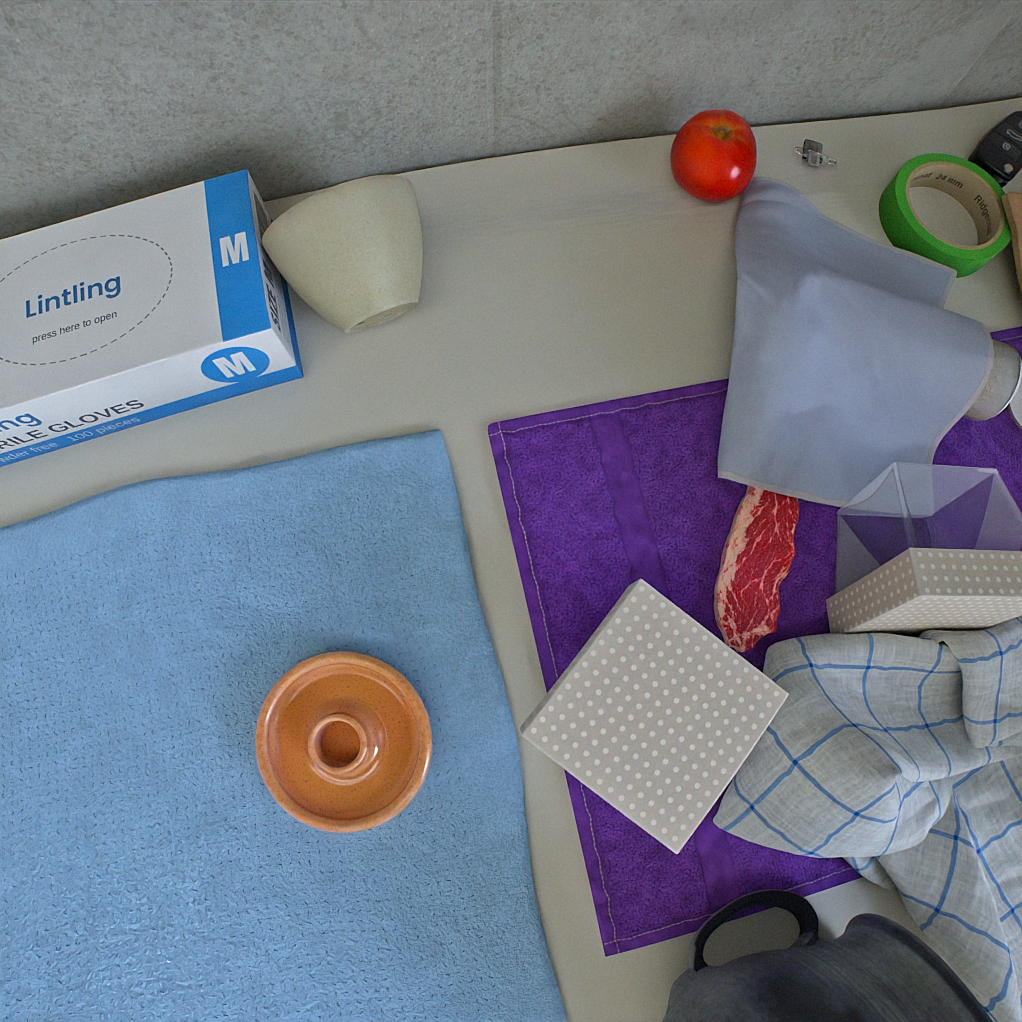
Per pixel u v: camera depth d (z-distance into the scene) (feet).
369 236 1.097
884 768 0.898
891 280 1.390
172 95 1.115
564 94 1.335
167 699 1.143
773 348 1.133
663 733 0.890
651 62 1.286
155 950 1.034
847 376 1.188
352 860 1.082
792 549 1.192
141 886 1.060
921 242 1.349
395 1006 1.021
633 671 0.911
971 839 1.031
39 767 1.105
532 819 1.116
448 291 1.365
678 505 1.244
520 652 1.188
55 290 1.125
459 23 1.114
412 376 1.316
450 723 1.142
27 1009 1.006
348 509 1.234
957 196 1.455
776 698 0.902
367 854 1.085
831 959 0.877
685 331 1.351
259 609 1.187
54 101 1.065
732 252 1.403
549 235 1.404
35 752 1.112
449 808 1.106
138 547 1.209
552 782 1.133
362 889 1.070
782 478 1.193
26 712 1.129
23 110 1.066
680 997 0.909
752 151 1.279
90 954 1.029
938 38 1.344
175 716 1.136
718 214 1.429
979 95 1.550
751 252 1.219
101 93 1.073
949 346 1.144
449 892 1.072
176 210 1.169
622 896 1.070
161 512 1.222
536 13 1.124
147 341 1.099
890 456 1.262
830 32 1.277
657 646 0.920
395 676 1.103
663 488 1.251
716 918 1.007
